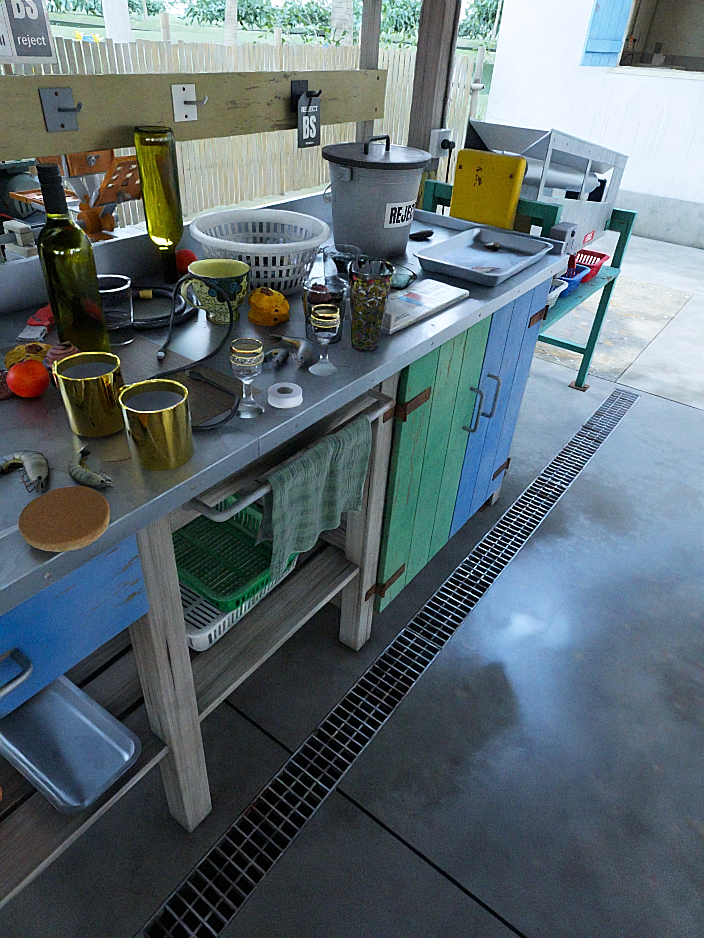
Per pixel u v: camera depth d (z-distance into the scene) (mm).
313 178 5864
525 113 5305
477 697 1524
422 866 1213
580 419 2661
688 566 1949
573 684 1570
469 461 1698
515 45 5128
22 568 641
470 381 1470
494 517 2092
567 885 1201
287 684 1524
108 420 830
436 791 1332
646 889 1204
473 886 1190
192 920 1205
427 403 1316
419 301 1293
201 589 1150
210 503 888
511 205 1771
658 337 3446
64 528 660
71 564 679
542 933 1135
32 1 1009
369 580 1489
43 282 1187
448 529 1783
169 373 992
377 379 1074
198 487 800
